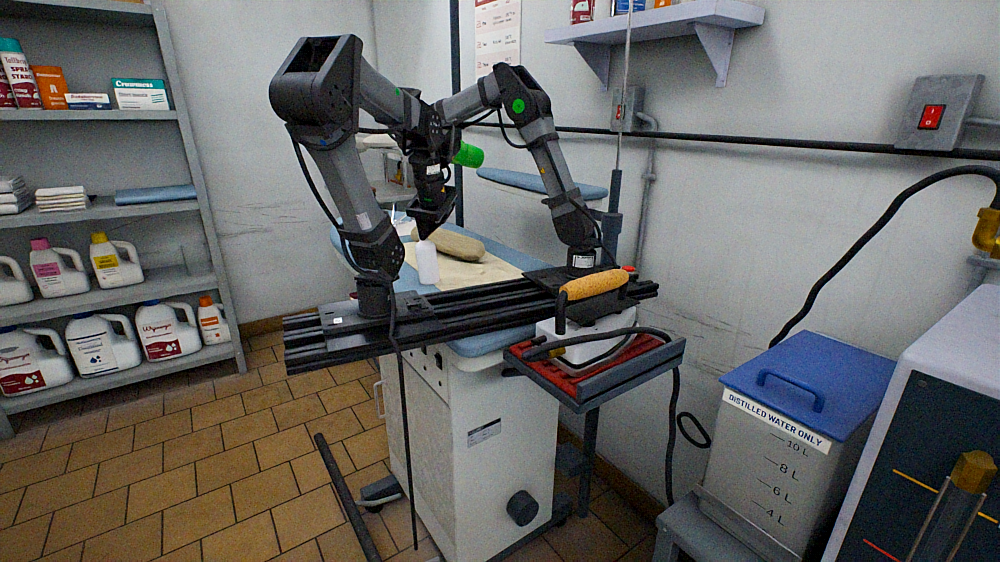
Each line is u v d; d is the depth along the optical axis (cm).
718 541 75.3
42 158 194.9
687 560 137.5
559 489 162.7
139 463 172.8
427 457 122.0
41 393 191.0
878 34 78.9
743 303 109.1
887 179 81.9
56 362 193.2
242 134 234.3
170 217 227.4
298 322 77.9
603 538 144.3
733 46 99.0
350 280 292.9
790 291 99.6
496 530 125.6
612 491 162.0
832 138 87.5
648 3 113.6
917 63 75.6
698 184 112.4
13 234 196.8
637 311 137.1
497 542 127.6
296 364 67.7
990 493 46.1
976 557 48.1
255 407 205.4
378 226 69.8
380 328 74.2
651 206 125.2
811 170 91.6
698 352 122.3
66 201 177.7
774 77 93.7
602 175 137.6
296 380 225.9
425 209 90.2
